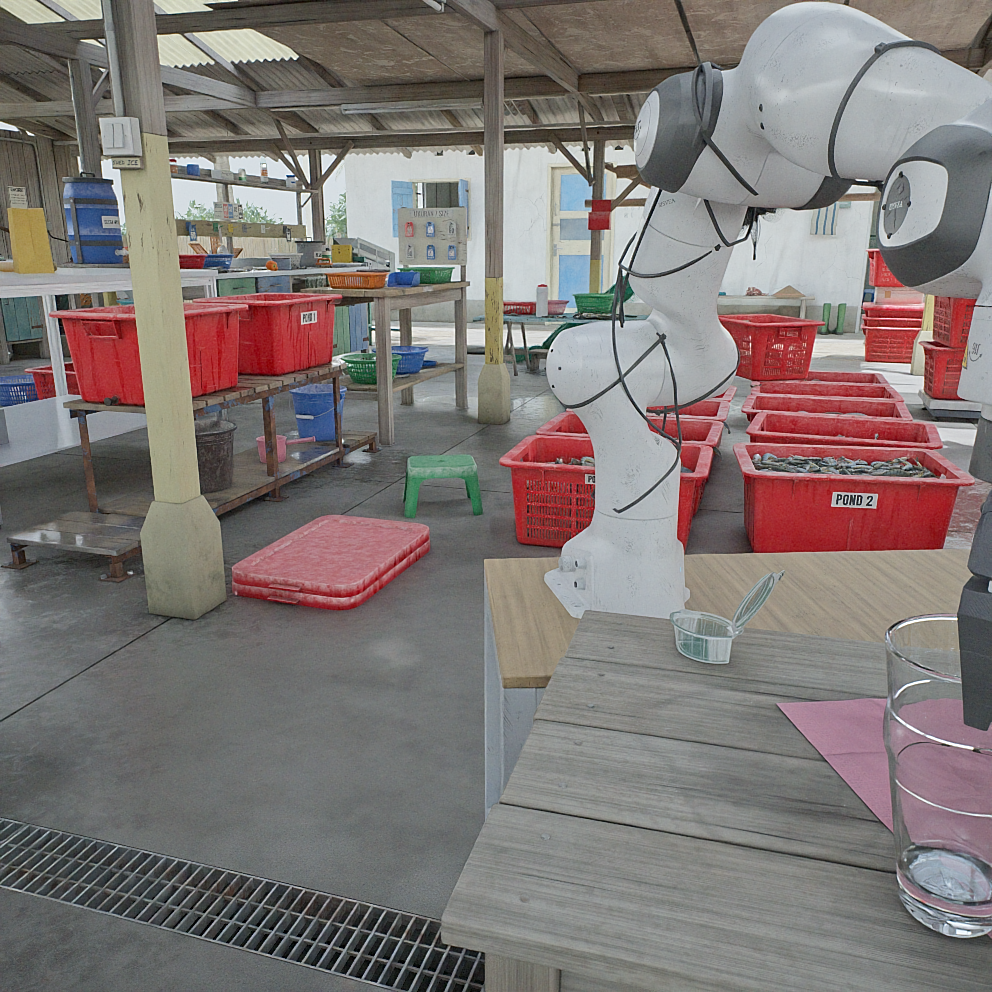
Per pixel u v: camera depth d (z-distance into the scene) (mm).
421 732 1954
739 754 690
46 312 4773
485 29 4714
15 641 2407
